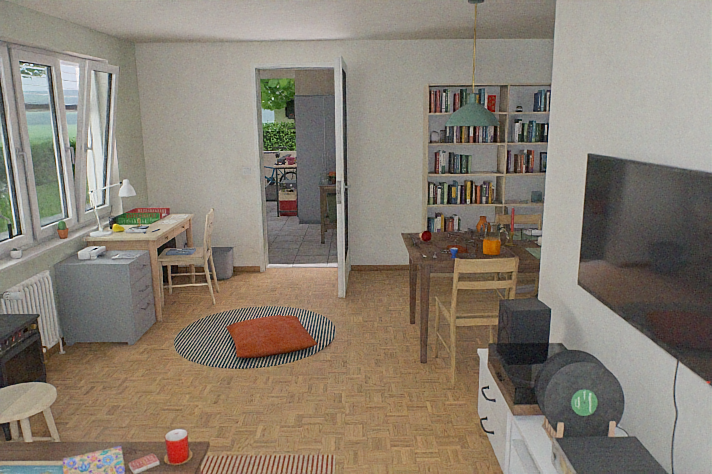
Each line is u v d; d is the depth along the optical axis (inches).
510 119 225.12
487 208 233.05
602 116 90.97
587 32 96.28
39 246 156.23
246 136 227.06
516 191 231.54
